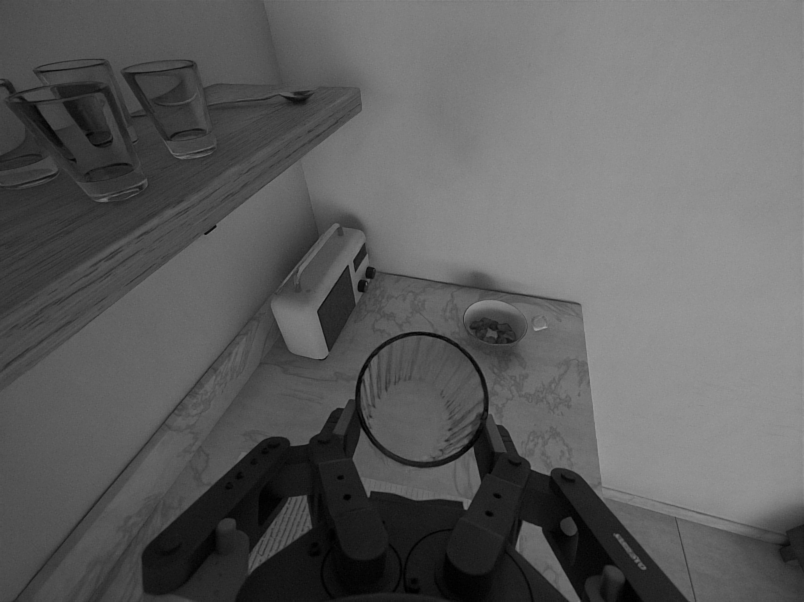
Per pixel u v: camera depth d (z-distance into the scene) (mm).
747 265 612
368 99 608
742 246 594
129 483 446
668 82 481
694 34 443
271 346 700
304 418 585
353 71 585
